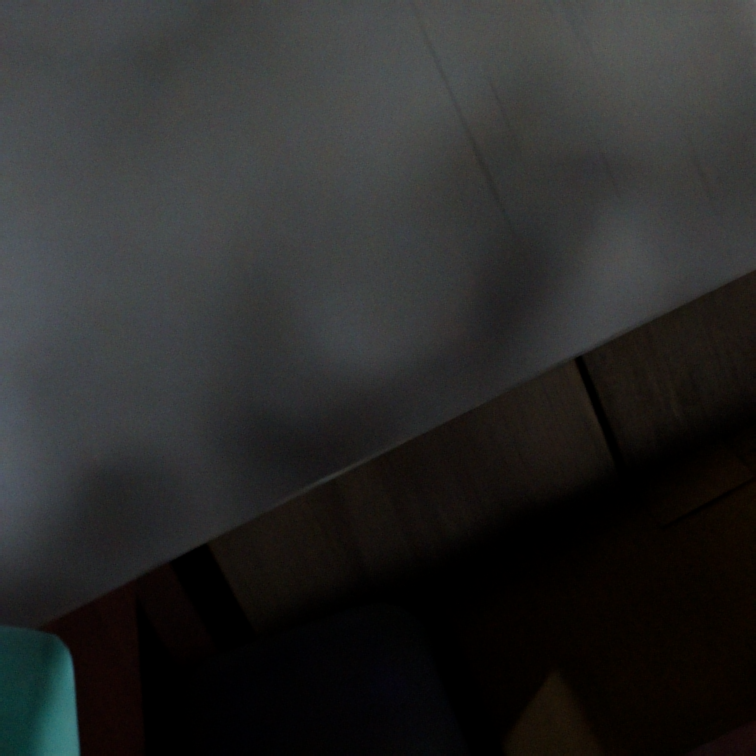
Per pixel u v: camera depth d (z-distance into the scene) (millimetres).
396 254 338
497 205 341
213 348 332
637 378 780
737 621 673
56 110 305
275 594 761
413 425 352
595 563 753
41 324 319
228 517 346
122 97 309
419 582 782
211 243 325
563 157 341
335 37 318
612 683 670
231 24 310
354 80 322
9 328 317
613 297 356
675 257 357
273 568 756
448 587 788
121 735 445
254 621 763
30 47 299
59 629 432
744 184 356
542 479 783
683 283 360
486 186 339
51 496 332
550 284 351
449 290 344
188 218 321
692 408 795
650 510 771
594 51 335
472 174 337
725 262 362
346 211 331
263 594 759
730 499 755
